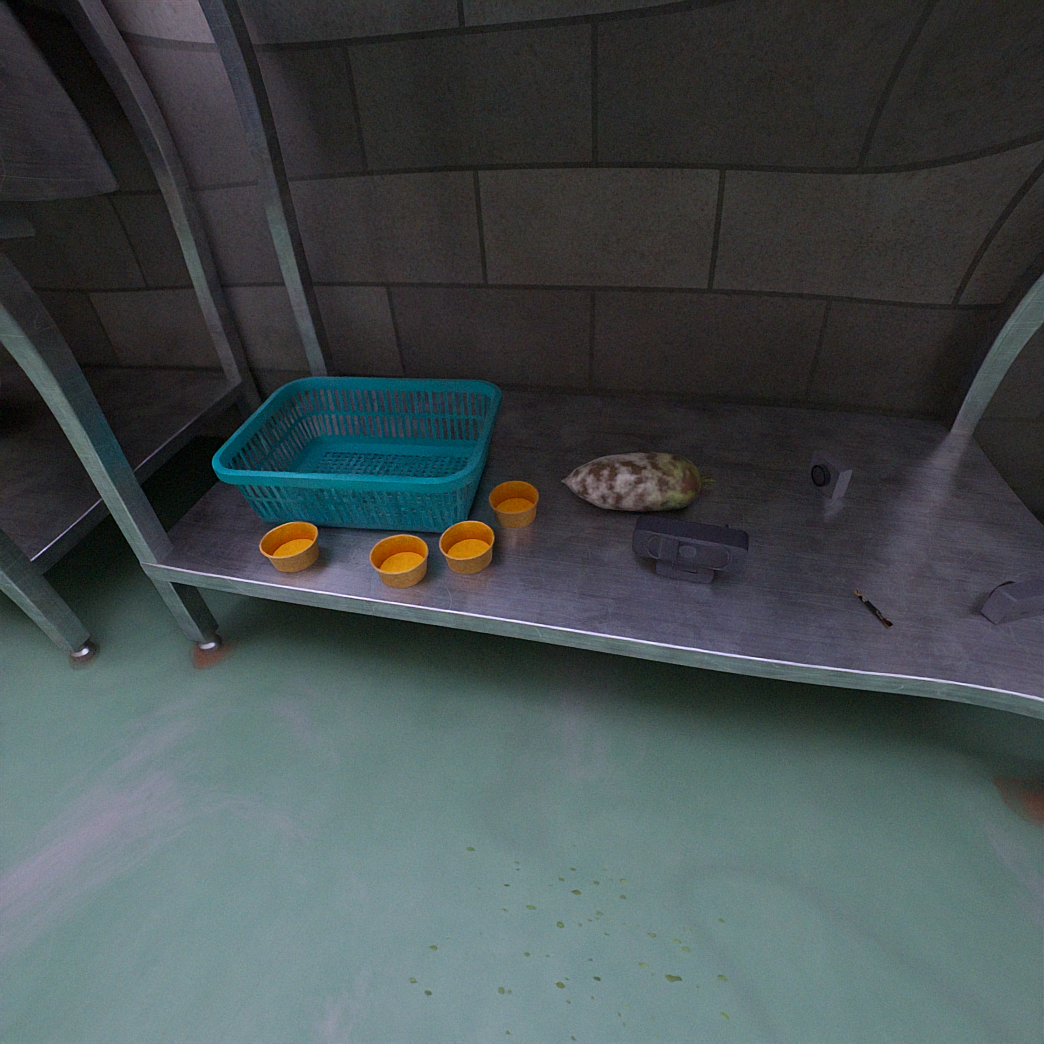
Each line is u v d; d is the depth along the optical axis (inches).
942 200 32.00
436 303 43.99
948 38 28.94
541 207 37.92
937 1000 22.46
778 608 26.69
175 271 47.56
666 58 30.93
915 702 30.94
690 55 30.59
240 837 27.75
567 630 26.52
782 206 34.26
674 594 27.76
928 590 26.72
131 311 51.33
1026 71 29.39
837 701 31.57
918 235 33.20
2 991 25.06
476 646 36.27
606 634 26.16
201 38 36.16
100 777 30.54
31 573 32.79
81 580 43.21
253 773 30.51
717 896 24.48
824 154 31.90
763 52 29.86
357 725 32.56
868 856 25.24
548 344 43.85
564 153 35.51
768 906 24.00
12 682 36.03
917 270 34.35
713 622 26.32
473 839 27.37
